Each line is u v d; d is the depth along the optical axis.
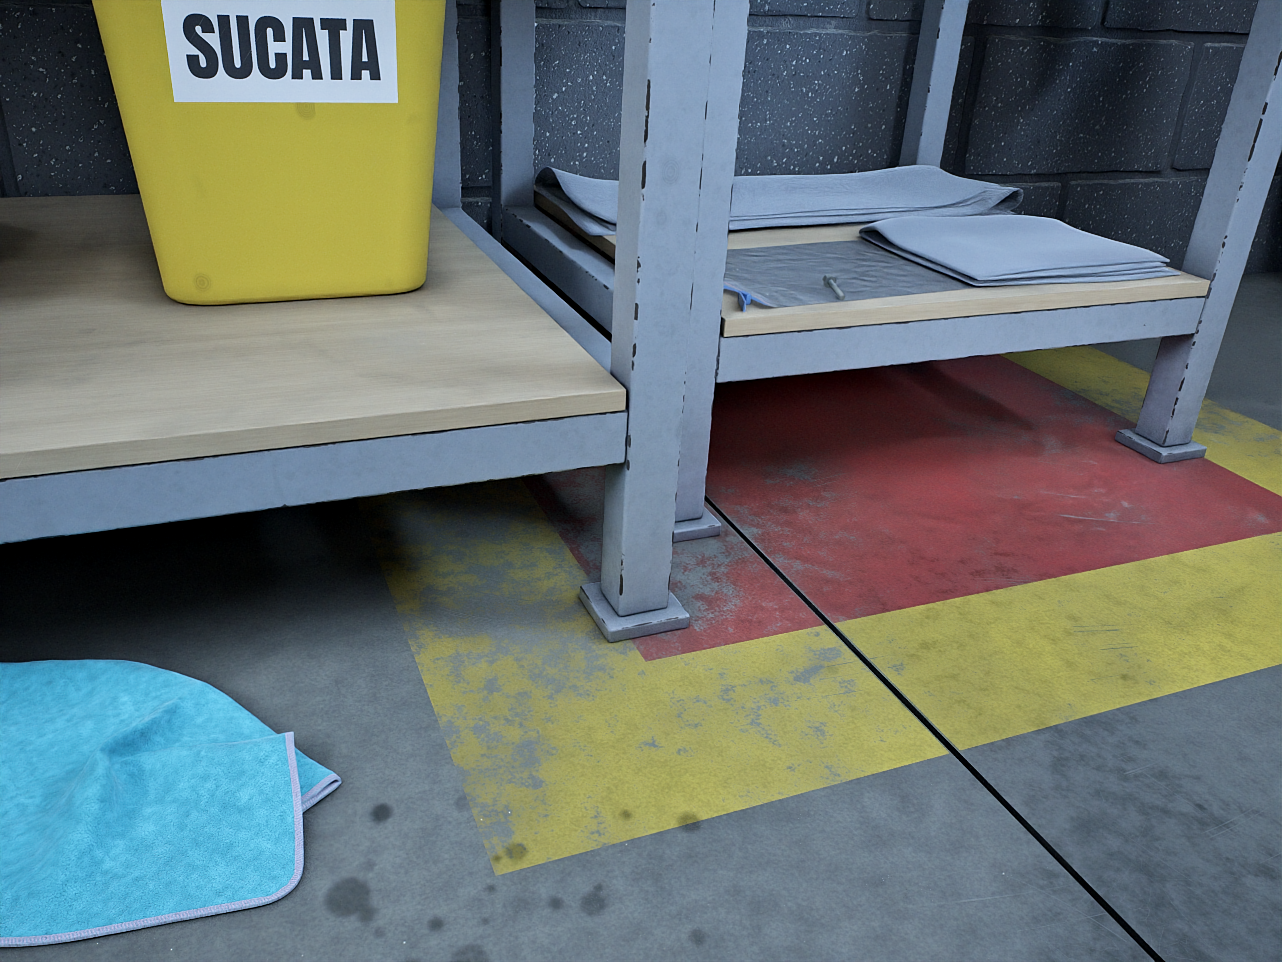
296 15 0.711
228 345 0.719
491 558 0.854
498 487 0.967
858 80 1.399
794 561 0.876
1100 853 0.601
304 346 0.725
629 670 0.731
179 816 0.583
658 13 0.589
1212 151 1.692
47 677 0.673
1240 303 1.670
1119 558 0.910
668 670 0.733
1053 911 0.562
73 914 0.523
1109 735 0.696
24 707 0.656
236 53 0.709
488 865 0.570
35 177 1.088
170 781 0.600
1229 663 0.777
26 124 1.065
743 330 0.841
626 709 0.693
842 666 0.748
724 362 0.848
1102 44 1.522
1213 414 1.229
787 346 0.865
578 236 1.343
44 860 0.546
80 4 1.042
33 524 0.580
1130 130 1.609
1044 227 1.132
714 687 0.719
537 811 0.607
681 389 0.702
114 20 0.679
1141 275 1.014
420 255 0.836
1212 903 0.573
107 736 0.634
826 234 1.110
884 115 1.437
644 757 0.652
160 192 0.739
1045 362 1.363
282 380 0.668
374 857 0.570
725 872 0.574
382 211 0.800
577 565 0.852
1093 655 0.777
